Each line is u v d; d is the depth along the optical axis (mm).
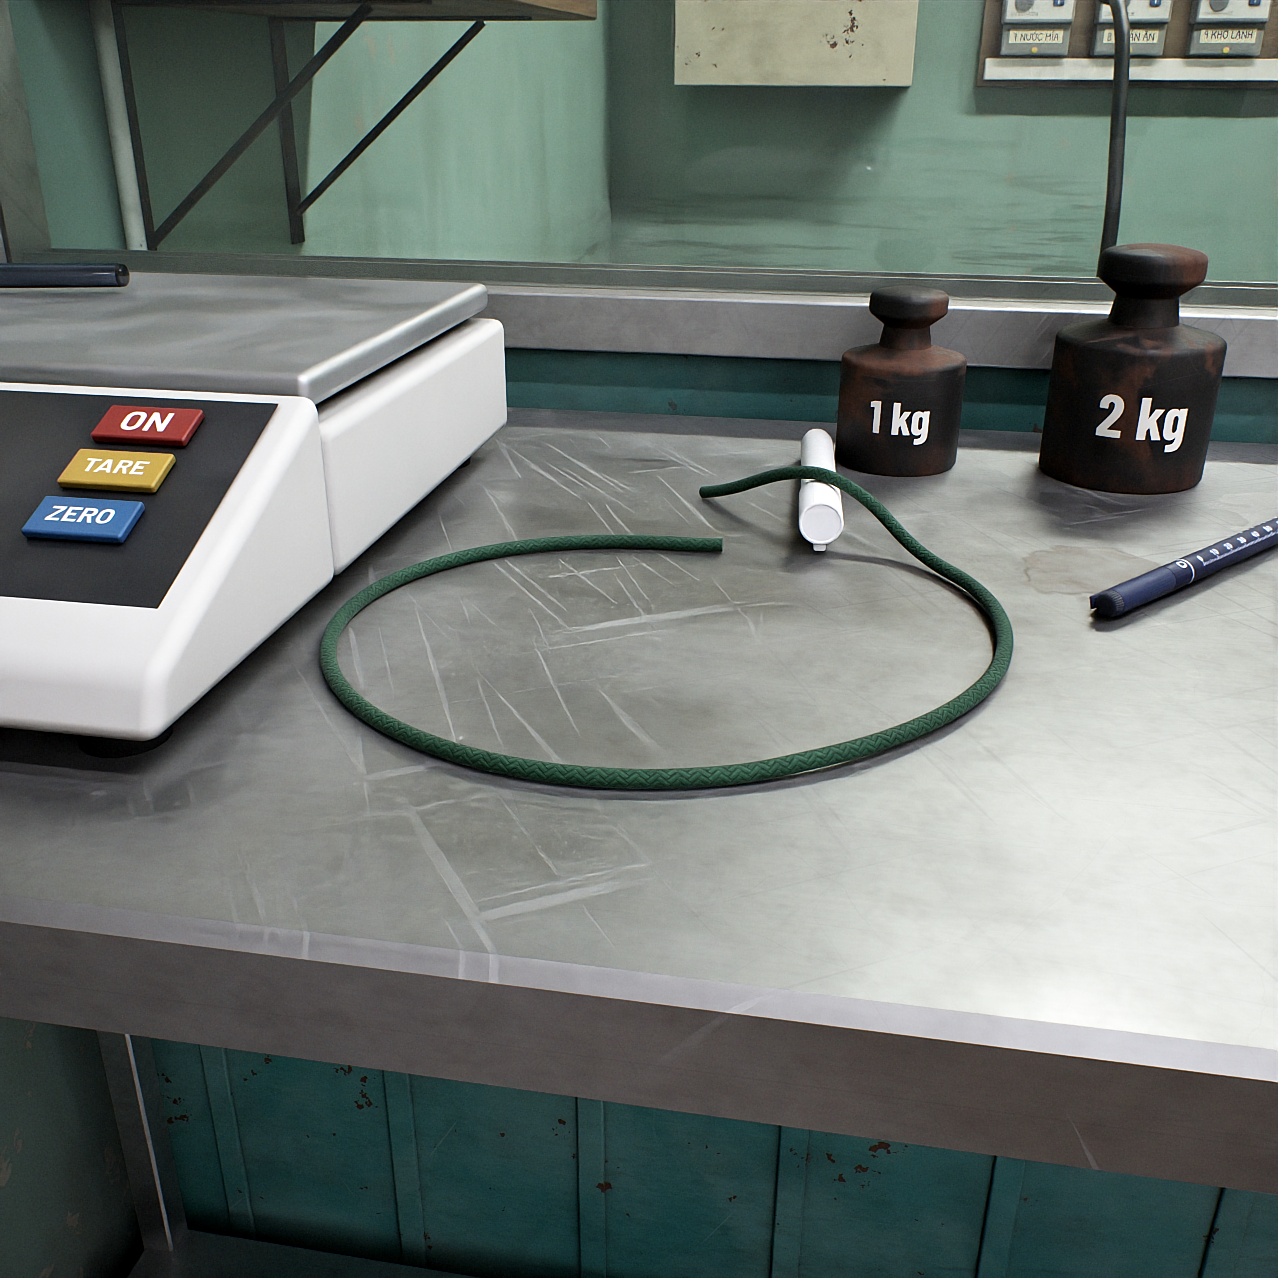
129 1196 1017
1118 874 283
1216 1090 234
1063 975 251
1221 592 440
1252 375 615
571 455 596
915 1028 242
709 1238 934
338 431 403
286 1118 964
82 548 342
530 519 509
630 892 276
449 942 260
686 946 259
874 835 298
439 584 444
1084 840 296
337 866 285
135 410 379
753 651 393
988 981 250
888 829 300
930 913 270
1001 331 628
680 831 299
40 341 437
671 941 261
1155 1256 864
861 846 293
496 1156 940
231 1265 945
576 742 339
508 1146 933
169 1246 954
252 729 345
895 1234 899
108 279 526
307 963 262
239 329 459
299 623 412
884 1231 900
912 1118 249
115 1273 1005
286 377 393
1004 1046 238
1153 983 249
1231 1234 839
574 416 665
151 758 330
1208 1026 238
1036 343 627
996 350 632
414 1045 266
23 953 276
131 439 370
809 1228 912
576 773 315
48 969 276
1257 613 422
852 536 492
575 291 665
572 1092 263
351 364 423
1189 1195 837
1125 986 248
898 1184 880
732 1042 250
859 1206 894
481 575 452
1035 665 384
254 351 422
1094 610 424
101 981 275
